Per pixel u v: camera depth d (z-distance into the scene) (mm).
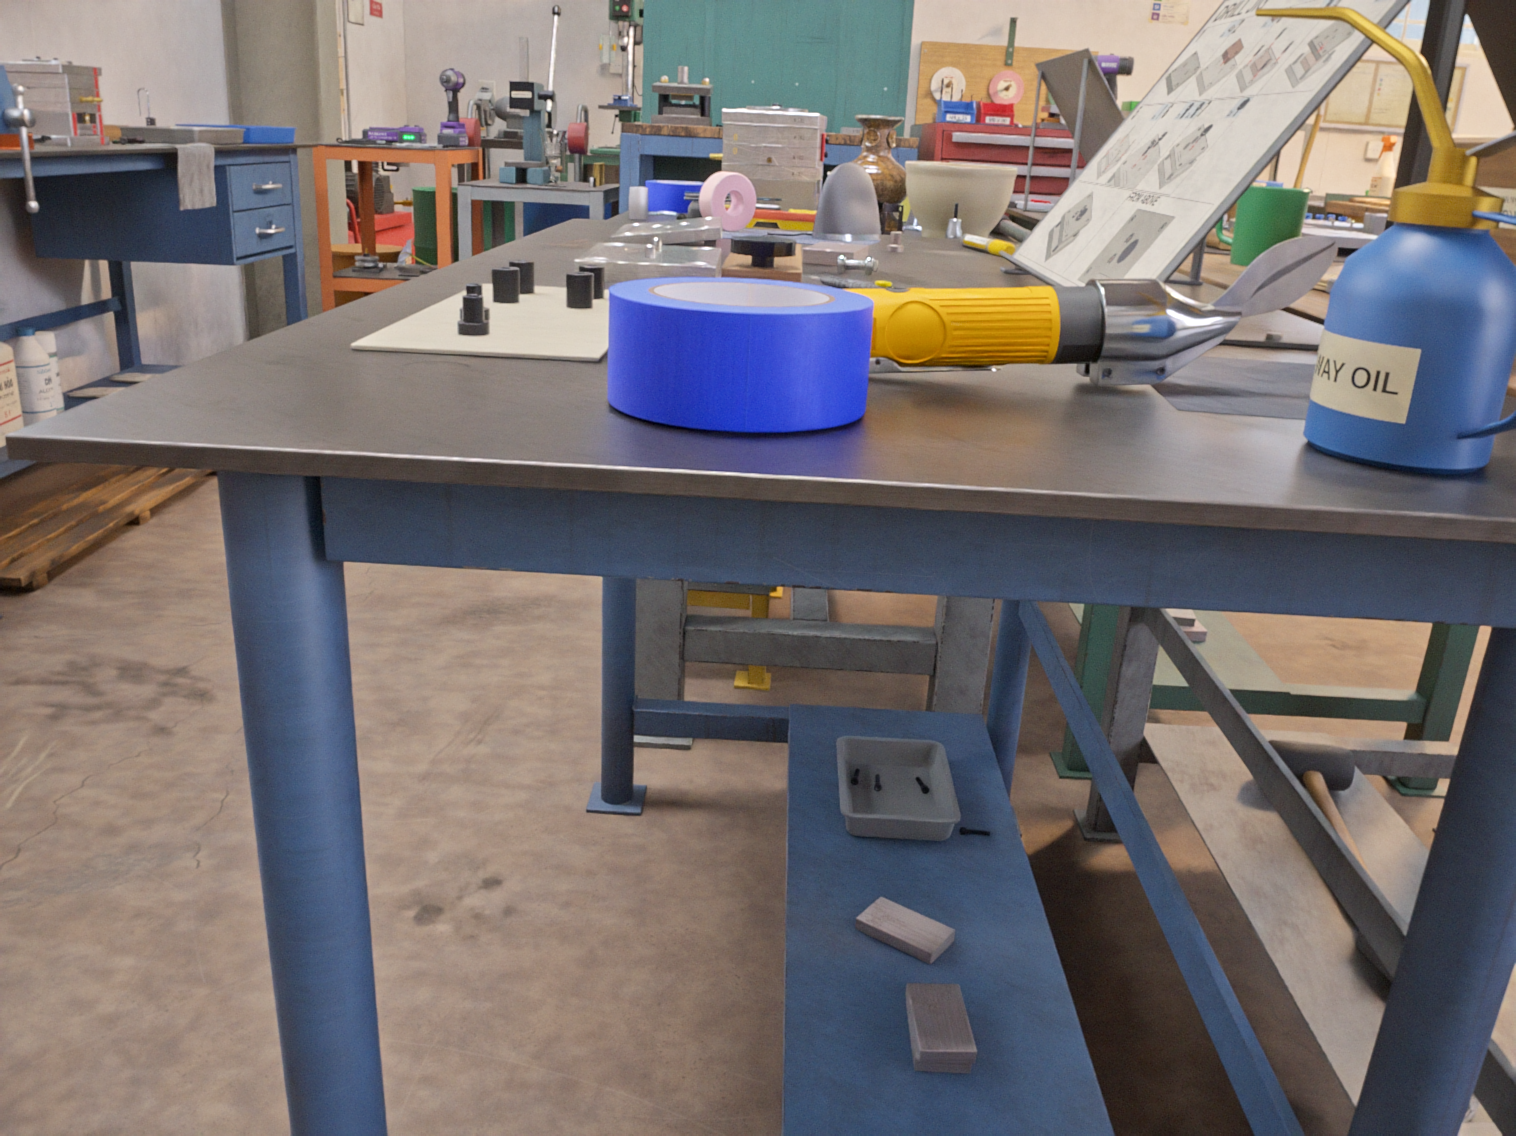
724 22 3964
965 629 1873
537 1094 1228
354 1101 596
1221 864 1397
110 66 3666
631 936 1480
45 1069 1216
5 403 2808
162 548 2683
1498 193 1256
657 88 3690
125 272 3657
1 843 1585
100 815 1663
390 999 1349
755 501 484
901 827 1404
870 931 1238
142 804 1696
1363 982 1203
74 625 2264
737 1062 1286
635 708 1710
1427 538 435
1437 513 432
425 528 491
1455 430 480
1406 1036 573
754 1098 1238
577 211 4200
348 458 435
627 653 1679
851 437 495
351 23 5640
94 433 443
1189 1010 1398
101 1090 1195
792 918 1262
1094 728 1234
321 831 541
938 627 1901
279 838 539
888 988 1164
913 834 1409
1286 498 440
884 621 2492
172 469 3142
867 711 1729
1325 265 624
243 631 509
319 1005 570
